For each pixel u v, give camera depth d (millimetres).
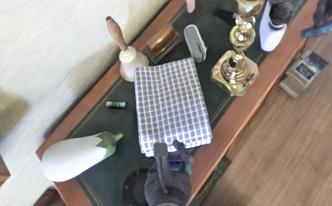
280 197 1131
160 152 188
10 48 355
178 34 504
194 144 396
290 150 1206
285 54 451
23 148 491
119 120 475
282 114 1291
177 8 568
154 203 202
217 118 429
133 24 552
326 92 1285
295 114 1275
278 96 1338
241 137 1291
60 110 517
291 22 477
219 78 452
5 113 411
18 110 429
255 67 444
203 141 395
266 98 1263
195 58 473
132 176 402
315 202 1090
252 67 445
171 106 386
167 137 367
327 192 1095
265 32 417
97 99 510
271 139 1250
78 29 435
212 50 493
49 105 483
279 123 1275
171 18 558
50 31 392
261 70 449
